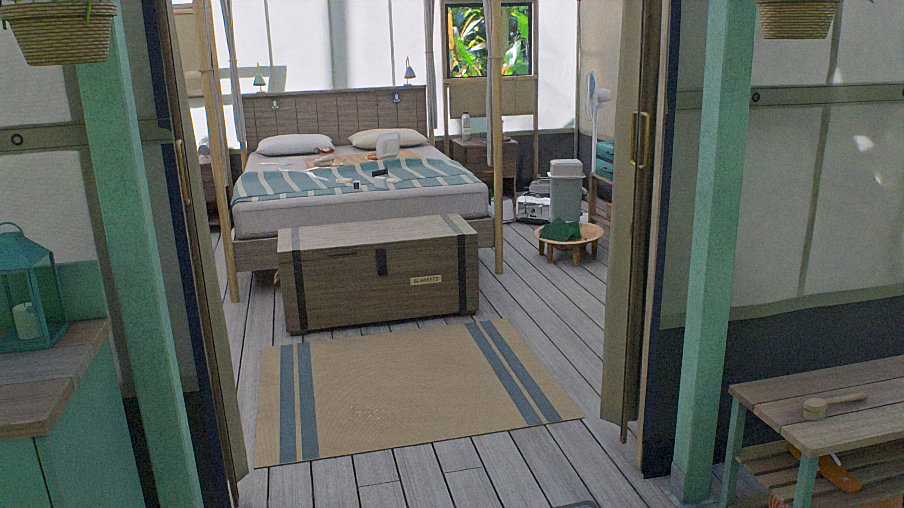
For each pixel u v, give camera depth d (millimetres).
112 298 1715
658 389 2196
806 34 1448
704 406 2020
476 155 5623
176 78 1811
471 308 3618
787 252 2149
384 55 5751
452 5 5755
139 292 1542
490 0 3822
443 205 4092
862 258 2241
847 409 1770
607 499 2169
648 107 2070
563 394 2806
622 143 2172
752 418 2319
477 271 3563
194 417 1853
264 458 2427
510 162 5830
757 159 2031
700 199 1877
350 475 2331
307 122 5668
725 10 1678
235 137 5668
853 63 2008
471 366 3068
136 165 1466
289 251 3304
